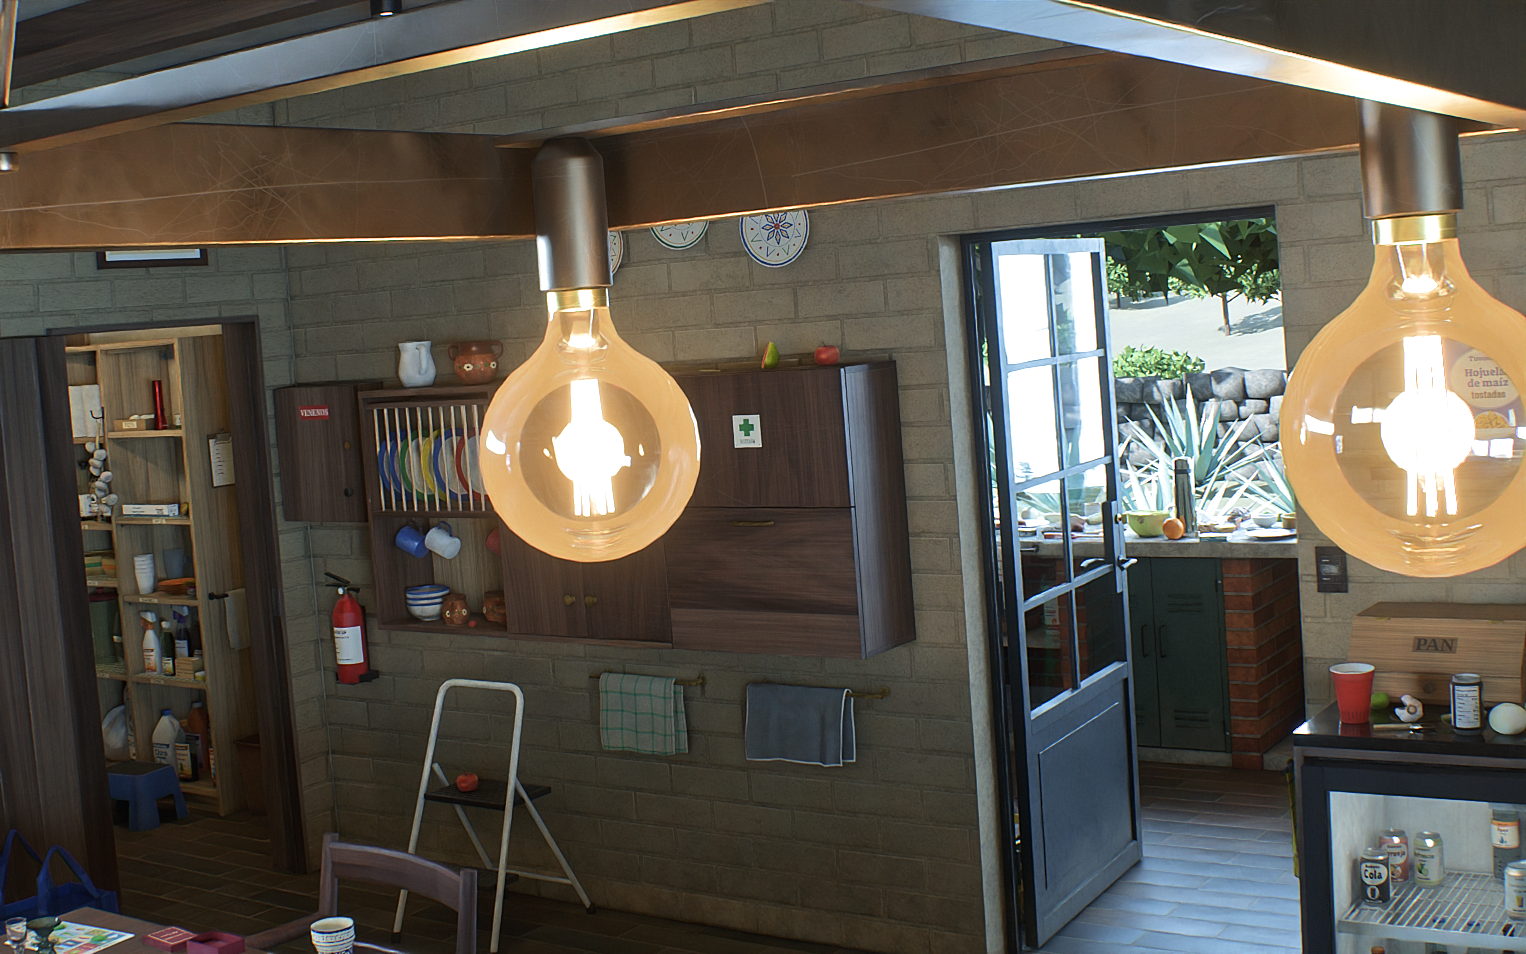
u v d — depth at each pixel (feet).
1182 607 23.173
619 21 1.819
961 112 2.998
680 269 18.274
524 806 20.081
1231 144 2.733
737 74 17.711
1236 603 22.735
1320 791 12.608
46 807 18.095
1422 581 14.209
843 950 17.635
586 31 1.866
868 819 17.441
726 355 18.023
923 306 16.692
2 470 17.862
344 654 21.027
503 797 18.692
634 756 19.099
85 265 19.390
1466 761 12.131
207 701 26.304
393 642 21.091
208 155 2.868
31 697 18.021
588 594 17.999
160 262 20.127
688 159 3.329
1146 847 20.027
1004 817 17.032
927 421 16.762
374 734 21.403
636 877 19.200
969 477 16.829
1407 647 13.360
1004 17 1.100
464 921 11.990
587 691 19.414
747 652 16.922
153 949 11.593
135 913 20.319
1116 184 15.499
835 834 17.672
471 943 11.988
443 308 20.222
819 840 17.787
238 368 21.489
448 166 3.311
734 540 16.917
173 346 26.145
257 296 21.315
